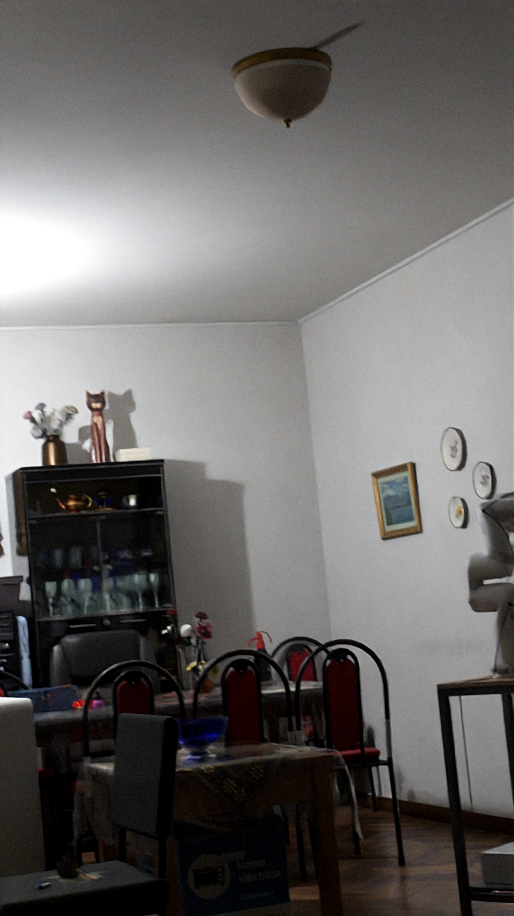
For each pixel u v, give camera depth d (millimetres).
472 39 4789
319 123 5463
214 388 8825
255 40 4623
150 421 8663
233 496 8779
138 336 8704
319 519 8948
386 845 7111
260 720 6411
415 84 5152
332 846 5317
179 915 5096
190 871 5312
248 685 6392
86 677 7671
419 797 7940
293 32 4589
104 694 7721
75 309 8159
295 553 8867
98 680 6176
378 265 7814
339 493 8678
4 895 3722
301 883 6320
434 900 5683
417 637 7865
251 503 8812
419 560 7798
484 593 5214
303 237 7086
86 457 8504
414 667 7915
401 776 8125
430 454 7625
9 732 5672
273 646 8746
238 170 5936
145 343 8713
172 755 3778
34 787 5682
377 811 8315
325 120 5436
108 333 8643
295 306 8643
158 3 4281
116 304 8134
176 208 6388
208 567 8671
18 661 7754
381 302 8048
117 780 4114
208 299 8233
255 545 8787
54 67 4683
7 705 5696
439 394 7504
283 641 8728
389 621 8161
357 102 5277
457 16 4589
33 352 8476
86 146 5467
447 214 6921
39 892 3716
